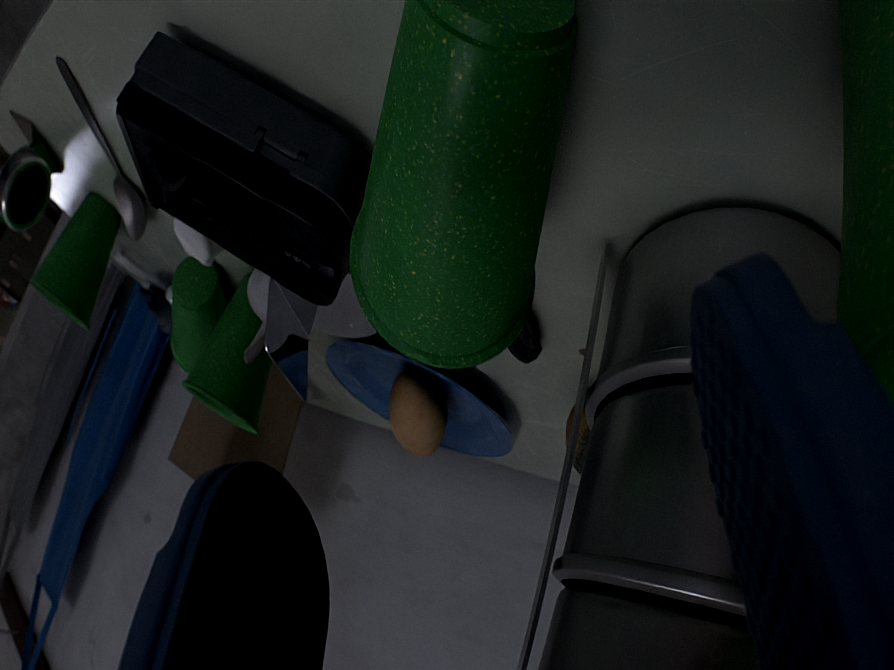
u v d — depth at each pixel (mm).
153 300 551
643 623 136
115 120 315
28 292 1343
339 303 354
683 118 158
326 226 219
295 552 93
